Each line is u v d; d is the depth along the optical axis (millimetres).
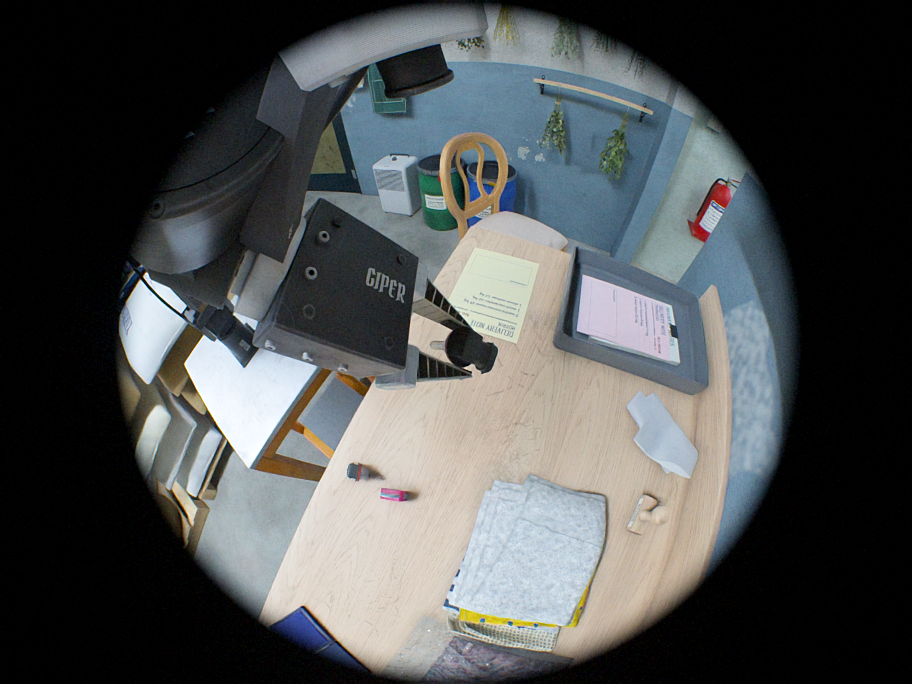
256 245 84
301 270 107
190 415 922
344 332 121
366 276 136
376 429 422
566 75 933
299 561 303
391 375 163
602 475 368
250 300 96
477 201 1301
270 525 1005
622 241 1538
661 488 341
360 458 399
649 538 300
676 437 364
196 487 910
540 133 1331
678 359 439
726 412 307
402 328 150
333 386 1058
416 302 191
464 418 428
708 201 1011
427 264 1807
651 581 258
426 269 189
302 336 105
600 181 1425
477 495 368
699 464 328
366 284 135
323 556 313
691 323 484
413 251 1879
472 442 409
